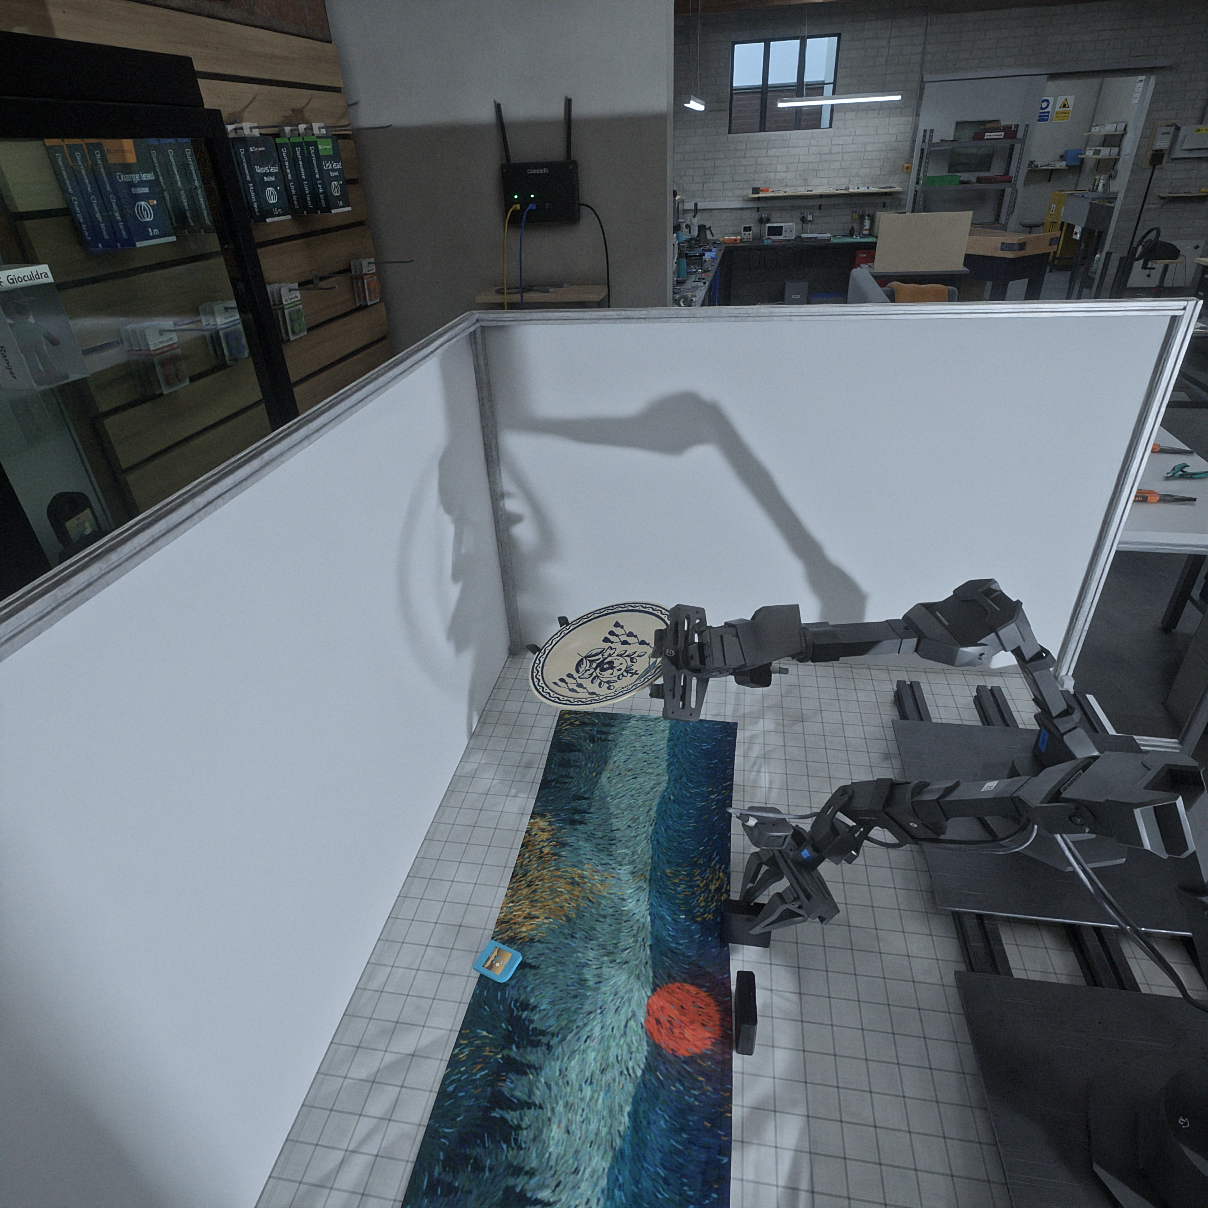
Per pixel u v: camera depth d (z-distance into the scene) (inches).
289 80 66.58
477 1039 35.74
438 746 48.09
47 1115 20.55
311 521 32.18
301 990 33.17
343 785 36.04
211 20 56.95
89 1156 22.04
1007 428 48.38
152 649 23.54
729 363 49.11
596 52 70.98
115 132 30.27
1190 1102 27.58
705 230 324.41
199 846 26.13
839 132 313.79
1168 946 38.15
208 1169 27.44
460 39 72.49
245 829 28.65
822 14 295.05
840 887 42.04
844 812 35.89
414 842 44.96
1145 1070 31.23
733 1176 30.56
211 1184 27.65
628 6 68.71
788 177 325.57
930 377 47.53
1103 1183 28.06
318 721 33.51
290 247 68.16
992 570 53.60
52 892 20.38
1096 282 326.85
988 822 42.71
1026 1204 27.83
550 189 76.61
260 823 29.58
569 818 47.25
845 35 297.01
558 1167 31.09
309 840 33.24
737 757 51.25
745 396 50.06
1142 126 294.89
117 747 22.35
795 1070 33.92
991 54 291.66
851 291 230.32
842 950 38.79
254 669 28.74
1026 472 49.63
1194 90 285.94
